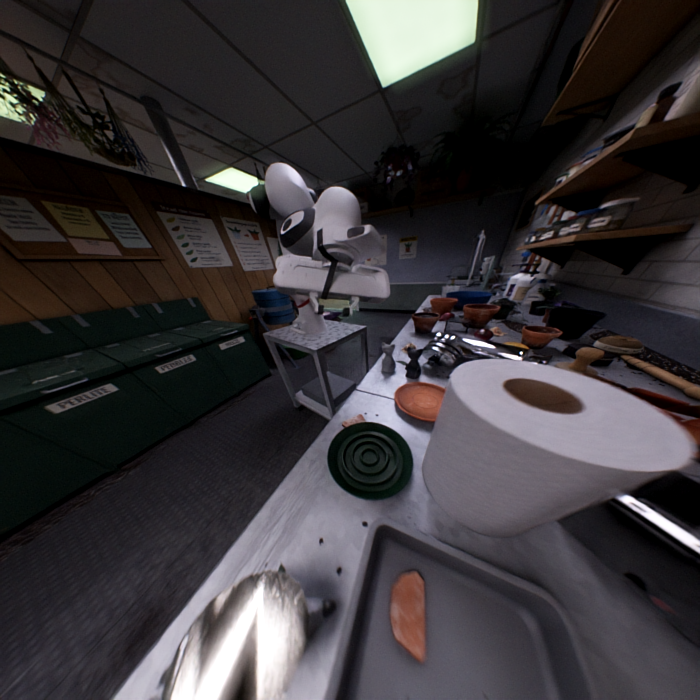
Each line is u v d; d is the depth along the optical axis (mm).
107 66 1080
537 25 1024
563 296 1011
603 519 164
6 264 930
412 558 188
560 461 102
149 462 1085
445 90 1379
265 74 1182
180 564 690
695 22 660
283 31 976
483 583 169
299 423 1289
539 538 198
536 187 1934
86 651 539
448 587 170
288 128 1643
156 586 644
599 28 703
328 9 905
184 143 1740
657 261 601
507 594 162
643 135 483
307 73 1193
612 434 108
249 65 1125
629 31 702
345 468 269
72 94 1225
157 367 1100
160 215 1358
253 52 1060
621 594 163
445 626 152
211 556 705
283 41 1019
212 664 112
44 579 677
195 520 812
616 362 495
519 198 2354
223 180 2452
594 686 115
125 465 1077
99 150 1101
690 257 518
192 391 1291
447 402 169
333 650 147
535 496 128
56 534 797
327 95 1355
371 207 3011
